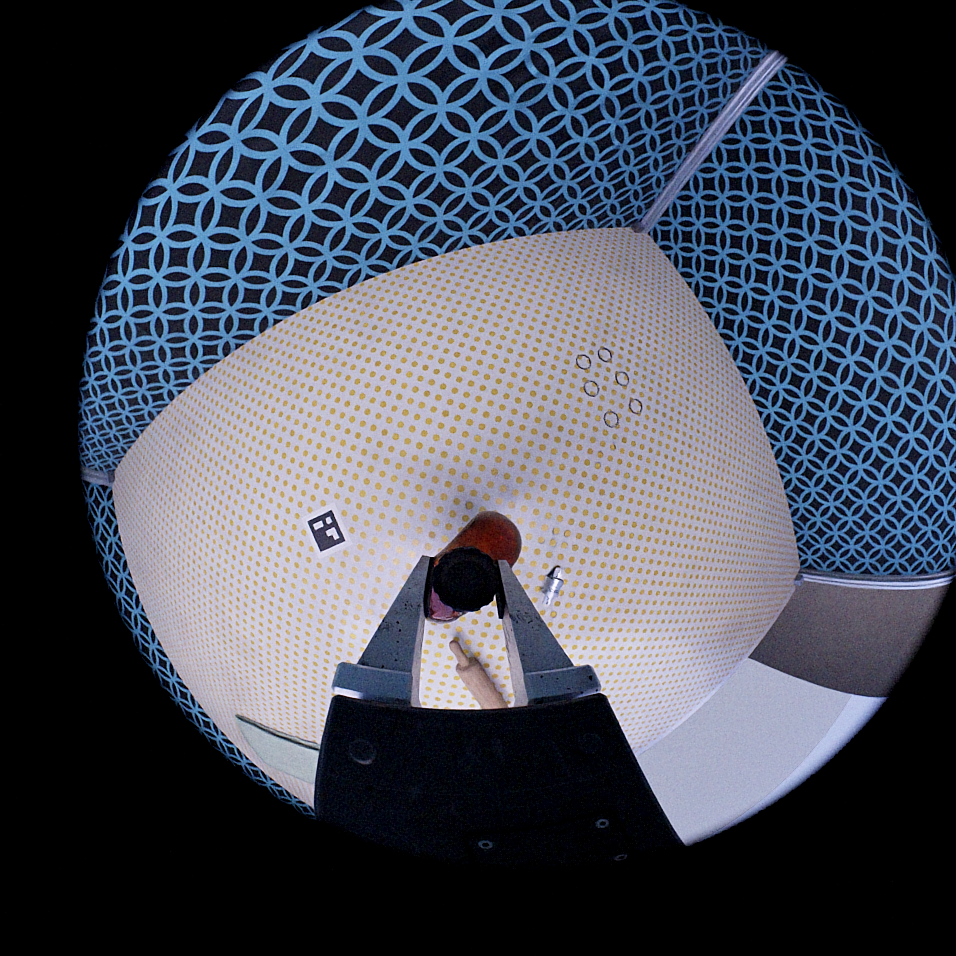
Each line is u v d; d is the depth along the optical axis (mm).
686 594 461
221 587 255
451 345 461
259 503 323
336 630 311
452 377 449
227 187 117
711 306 625
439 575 108
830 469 441
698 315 638
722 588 484
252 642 246
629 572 445
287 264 298
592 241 605
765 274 440
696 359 594
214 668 174
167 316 168
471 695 333
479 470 428
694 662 429
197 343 262
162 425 263
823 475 465
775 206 324
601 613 417
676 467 513
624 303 574
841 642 431
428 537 388
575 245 586
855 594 421
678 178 467
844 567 404
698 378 581
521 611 100
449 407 438
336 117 140
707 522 506
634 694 387
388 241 392
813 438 475
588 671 67
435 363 448
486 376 463
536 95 217
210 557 261
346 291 436
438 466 415
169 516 236
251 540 303
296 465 356
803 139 156
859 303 260
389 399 418
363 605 336
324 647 294
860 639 336
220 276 215
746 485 557
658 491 492
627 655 407
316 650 288
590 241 603
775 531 561
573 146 338
